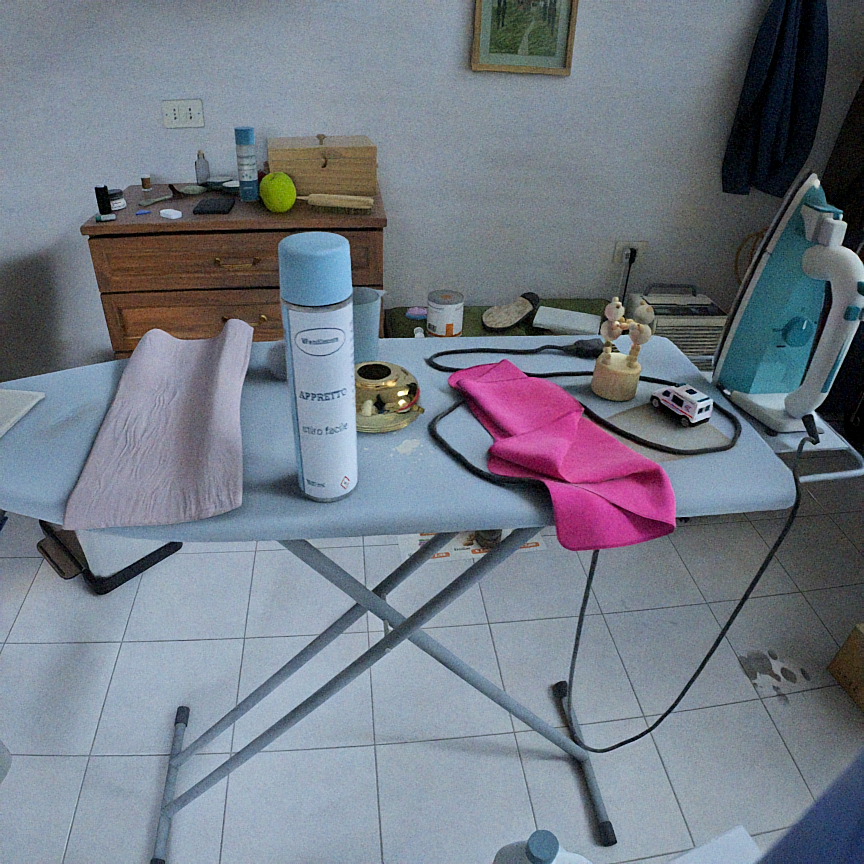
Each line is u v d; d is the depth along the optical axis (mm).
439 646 992
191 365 790
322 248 467
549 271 2158
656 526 605
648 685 1438
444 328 1855
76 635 1494
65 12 1554
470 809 1193
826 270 644
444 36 1713
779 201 2088
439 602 845
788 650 1516
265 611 1593
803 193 676
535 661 1493
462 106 1829
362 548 1794
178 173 1845
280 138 1748
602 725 1351
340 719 1351
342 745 1300
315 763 1263
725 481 636
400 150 1883
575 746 1235
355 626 1566
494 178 1961
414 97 1801
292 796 1202
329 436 551
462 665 1023
